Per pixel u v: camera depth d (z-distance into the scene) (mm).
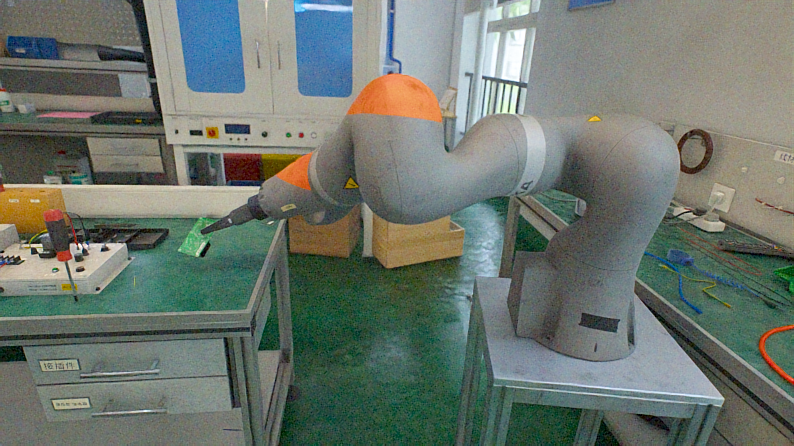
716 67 1585
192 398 983
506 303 994
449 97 4331
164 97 2275
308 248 2850
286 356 1599
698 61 1665
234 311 905
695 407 757
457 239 2867
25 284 919
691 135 1647
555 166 677
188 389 973
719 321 936
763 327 923
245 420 1010
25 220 1201
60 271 950
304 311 2234
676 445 803
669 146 703
